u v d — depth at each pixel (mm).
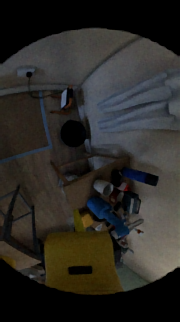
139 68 361
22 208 854
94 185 479
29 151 845
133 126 530
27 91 672
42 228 1039
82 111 1026
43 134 906
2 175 690
